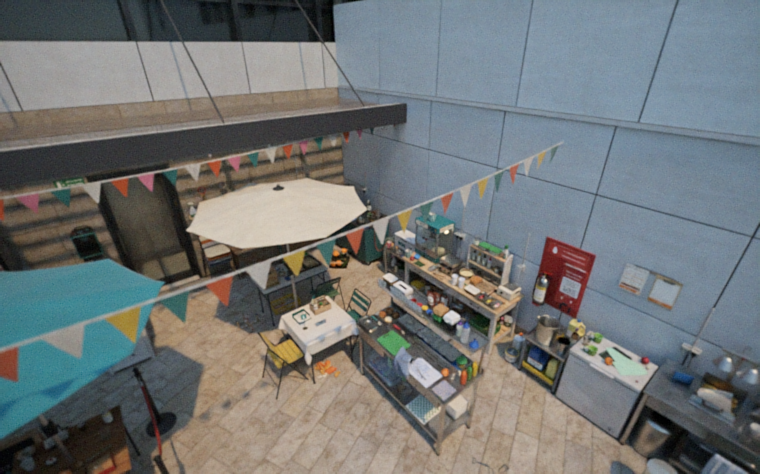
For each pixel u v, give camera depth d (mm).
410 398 4282
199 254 6788
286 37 6523
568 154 4119
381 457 3907
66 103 4886
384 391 4656
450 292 5433
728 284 3343
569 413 4365
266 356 4748
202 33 5721
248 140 4535
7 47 4378
